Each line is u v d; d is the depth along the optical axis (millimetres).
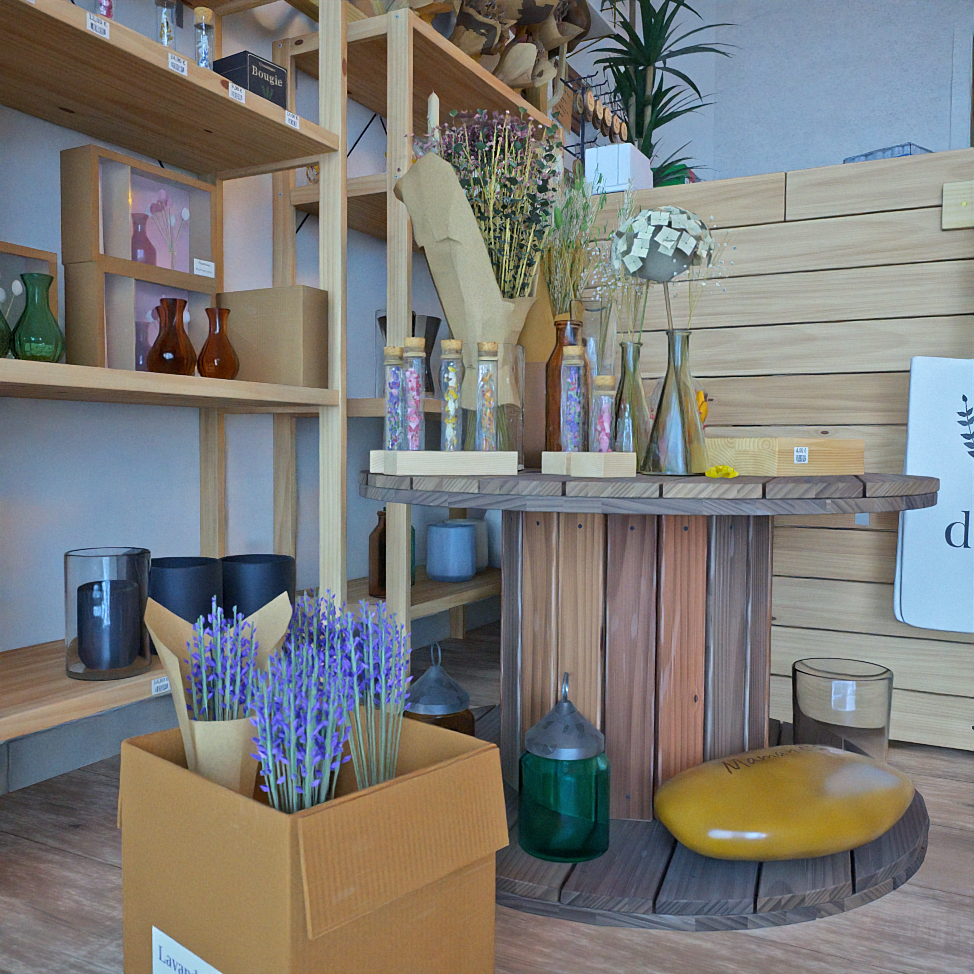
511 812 1150
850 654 1532
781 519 1575
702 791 983
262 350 1406
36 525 1317
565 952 889
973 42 3581
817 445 1182
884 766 1074
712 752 1131
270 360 1399
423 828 657
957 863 1088
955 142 3546
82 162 1204
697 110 4005
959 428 1333
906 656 1493
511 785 1234
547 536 1157
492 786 713
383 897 623
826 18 3749
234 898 626
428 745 778
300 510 1832
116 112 1268
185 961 670
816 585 1553
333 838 599
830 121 3757
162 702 1523
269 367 1401
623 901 933
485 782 708
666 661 1112
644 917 932
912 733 1493
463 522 2065
